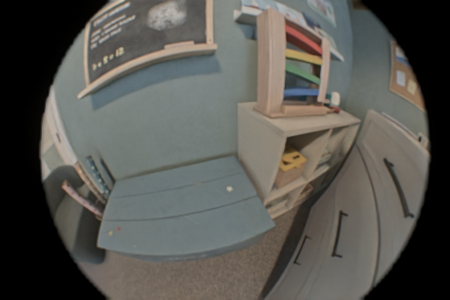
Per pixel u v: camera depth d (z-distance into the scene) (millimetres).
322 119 368
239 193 452
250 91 536
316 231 388
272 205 745
